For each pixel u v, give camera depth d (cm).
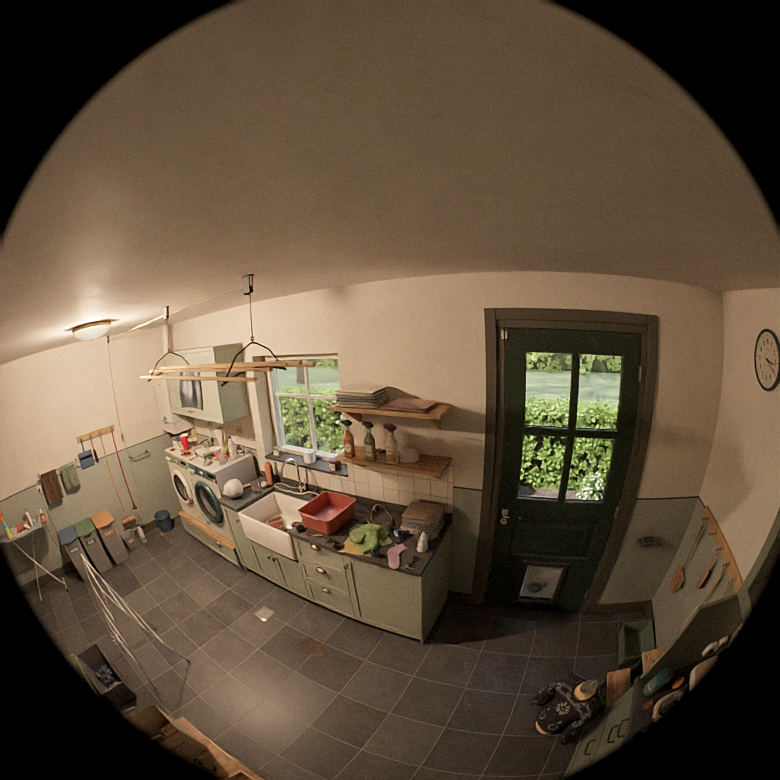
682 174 26.0
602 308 160.5
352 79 22.3
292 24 10.7
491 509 218.9
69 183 17.4
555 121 27.5
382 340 228.8
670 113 12.8
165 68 9.6
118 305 126.4
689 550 131.4
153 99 13.7
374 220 82.0
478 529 226.6
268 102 23.8
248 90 20.2
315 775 68.0
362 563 200.5
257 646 189.0
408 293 213.1
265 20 8.9
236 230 72.2
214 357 266.4
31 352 153.1
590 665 136.5
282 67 17.6
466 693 145.9
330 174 49.5
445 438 223.6
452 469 225.3
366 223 84.3
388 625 209.0
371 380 239.3
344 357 245.3
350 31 13.5
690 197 32.3
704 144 13.5
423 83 23.6
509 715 116.0
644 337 150.8
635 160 30.0
